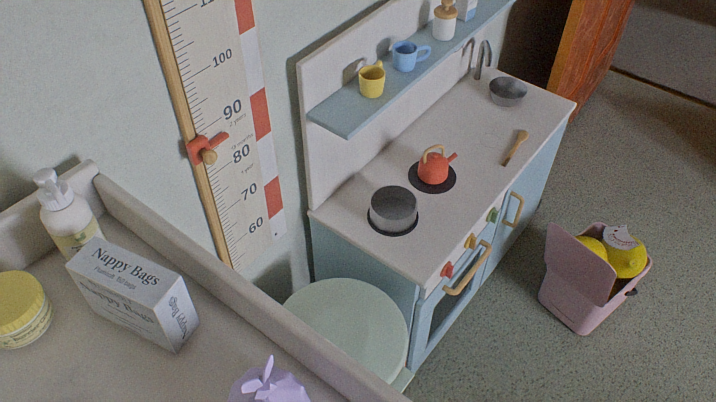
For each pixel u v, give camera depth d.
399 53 1.125
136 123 0.807
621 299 1.671
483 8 1.337
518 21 1.903
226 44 0.857
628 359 1.613
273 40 0.959
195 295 0.695
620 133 2.277
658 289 1.775
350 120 1.055
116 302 0.606
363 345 1.123
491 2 1.357
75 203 0.646
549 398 1.534
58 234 0.648
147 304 0.571
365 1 1.125
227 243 1.105
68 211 0.638
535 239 1.904
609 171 2.129
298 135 1.155
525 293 1.759
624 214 1.985
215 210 1.023
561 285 1.609
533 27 2.063
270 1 0.910
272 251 1.290
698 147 2.227
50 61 0.661
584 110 2.373
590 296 1.496
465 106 1.538
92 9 0.673
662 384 1.564
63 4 0.642
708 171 2.136
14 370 0.626
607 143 2.235
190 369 0.630
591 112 2.364
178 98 0.827
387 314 1.178
